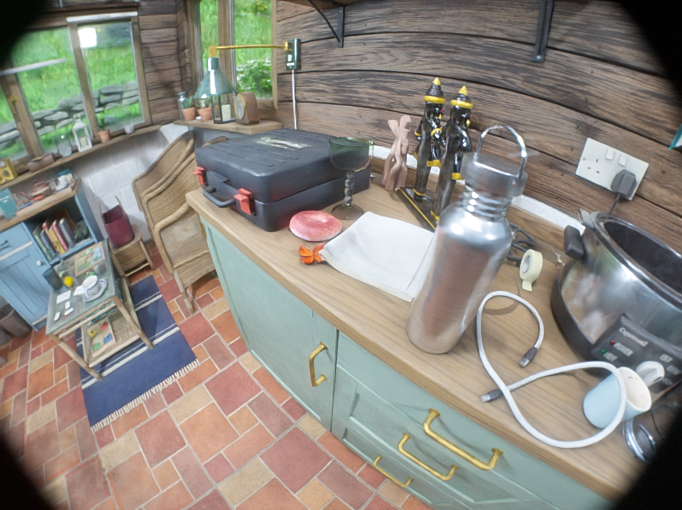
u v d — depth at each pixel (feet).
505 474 0.815
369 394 1.384
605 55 0.758
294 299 1.474
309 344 1.720
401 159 1.948
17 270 2.824
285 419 3.090
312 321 1.502
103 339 3.198
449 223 0.650
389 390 1.198
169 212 4.705
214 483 2.210
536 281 1.223
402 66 1.817
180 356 3.716
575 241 0.860
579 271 0.829
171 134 5.670
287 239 1.501
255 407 3.198
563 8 0.779
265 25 16.604
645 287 0.486
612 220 0.856
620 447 0.432
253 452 2.646
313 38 2.220
